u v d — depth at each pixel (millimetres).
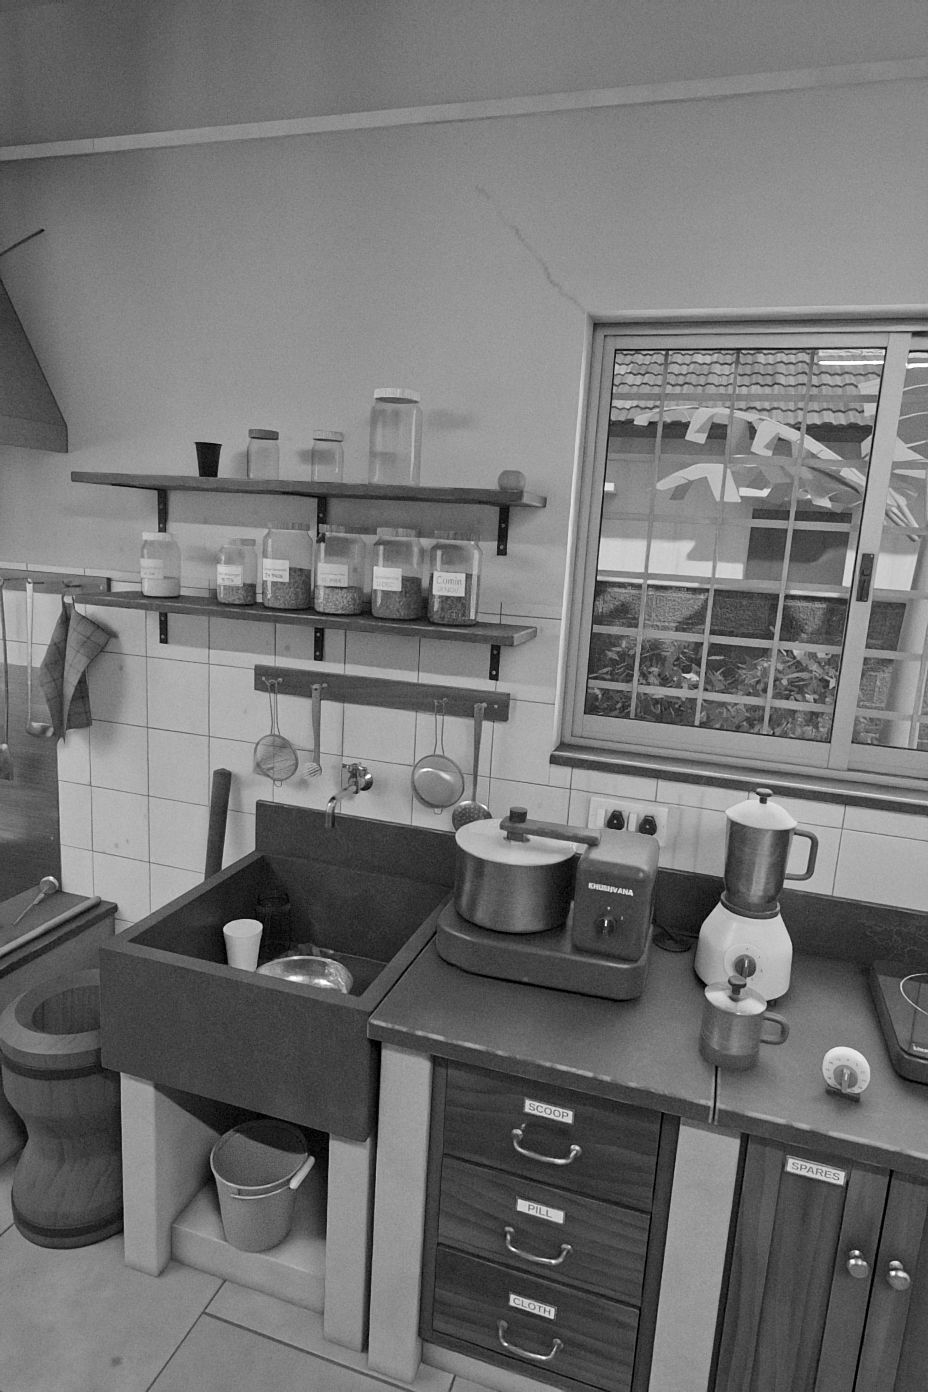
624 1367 1544
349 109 1908
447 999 1606
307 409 2057
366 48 1874
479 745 1997
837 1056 1382
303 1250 1873
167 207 2083
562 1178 1529
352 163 1926
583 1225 1522
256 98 1969
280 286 2027
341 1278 1730
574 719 2090
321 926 2238
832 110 1625
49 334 2247
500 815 2074
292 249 2003
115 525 2282
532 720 2009
